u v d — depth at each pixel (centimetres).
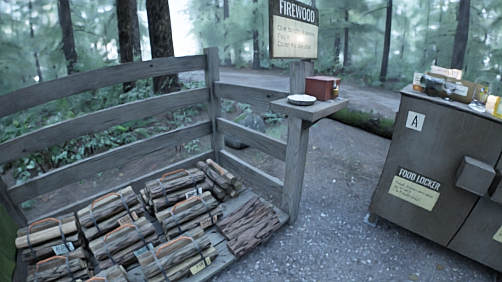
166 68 123.9
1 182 64.1
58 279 60.6
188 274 87.0
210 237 111.1
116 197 97.5
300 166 112.3
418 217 93.1
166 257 78.3
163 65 121.7
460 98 75.5
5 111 59.9
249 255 110.6
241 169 158.2
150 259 78.1
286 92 103.4
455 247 75.1
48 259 59.4
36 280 51.0
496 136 52.4
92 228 82.7
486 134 56.3
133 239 87.6
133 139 252.1
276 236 123.5
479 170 56.7
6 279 39.2
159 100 128.2
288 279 94.3
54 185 90.2
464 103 74.4
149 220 120.8
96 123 102.5
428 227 88.6
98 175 175.4
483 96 56.9
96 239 81.7
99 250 75.9
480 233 62.6
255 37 1354.8
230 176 139.6
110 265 76.2
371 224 123.6
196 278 85.8
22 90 64.8
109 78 100.1
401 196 99.8
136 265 88.4
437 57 989.6
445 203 78.8
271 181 135.1
